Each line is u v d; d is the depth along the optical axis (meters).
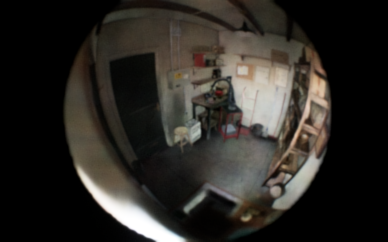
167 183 1.669
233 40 2.457
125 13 0.726
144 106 1.880
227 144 2.575
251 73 2.525
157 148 2.373
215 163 2.098
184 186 1.635
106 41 0.878
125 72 1.402
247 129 3.047
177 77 1.983
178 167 2.020
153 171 1.881
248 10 0.931
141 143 1.993
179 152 2.390
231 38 2.463
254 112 2.867
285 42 1.543
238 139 2.703
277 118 2.431
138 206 0.148
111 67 1.194
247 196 1.327
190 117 2.803
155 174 1.822
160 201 1.308
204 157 2.256
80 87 0.122
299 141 1.004
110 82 1.190
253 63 2.394
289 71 1.783
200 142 2.679
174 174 1.864
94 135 0.168
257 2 0.585
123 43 1.122
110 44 0.959
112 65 1.195
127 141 1.643
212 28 2.390
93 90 0.727
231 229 0.218
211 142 2.667
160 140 2.364
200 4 0.971
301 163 0.922
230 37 2.466
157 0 0.687
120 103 1.501
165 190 1.528
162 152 2.369
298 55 1.434
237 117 3.299
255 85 2.588
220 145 2.560
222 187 1.587
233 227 0.228
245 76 2.668
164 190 1.526
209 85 3.023
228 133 2.628
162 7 0.819
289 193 0.720
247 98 2.875
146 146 2.102
